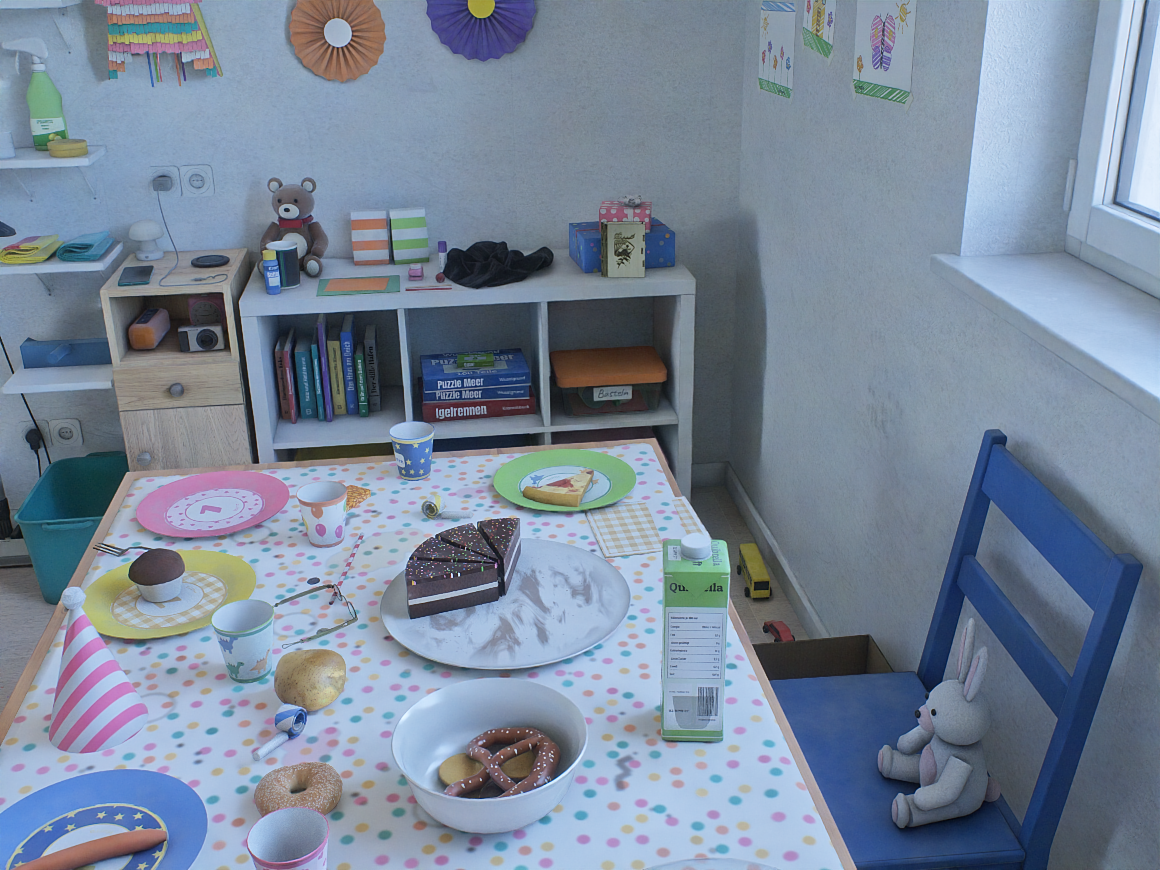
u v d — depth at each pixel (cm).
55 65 296.8
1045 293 175.1
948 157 196.8
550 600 158.8
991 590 175.2
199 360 293.0
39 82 291.4
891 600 235.3
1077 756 152.7
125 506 188.8
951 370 200.9
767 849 117.4
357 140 313.1
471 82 311.2
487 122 315.7
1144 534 147.9
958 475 200.7
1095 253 186.9
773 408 311.0
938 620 189.8
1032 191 192.0
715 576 124.4
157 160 308.6
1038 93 185.9
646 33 312.2
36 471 336.6
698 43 314.9
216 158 310.3
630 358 321.3
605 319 341.1
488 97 313.2
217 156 310.1
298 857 113.4
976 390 191.9
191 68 301.1
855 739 179.8
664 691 130.5
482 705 130.9
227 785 127.3
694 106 321.1
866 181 234.5
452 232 325.7
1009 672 186.6
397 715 138.2
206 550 172.4
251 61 302.3
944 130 197.7
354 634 154.0
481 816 114.9
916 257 212.5
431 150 316.6
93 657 132.2
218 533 177.3
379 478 197.1
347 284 298.0
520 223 327.2
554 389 333.8
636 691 141.8
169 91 302.6
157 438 297.1
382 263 316.0
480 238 327.4
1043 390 170.5
